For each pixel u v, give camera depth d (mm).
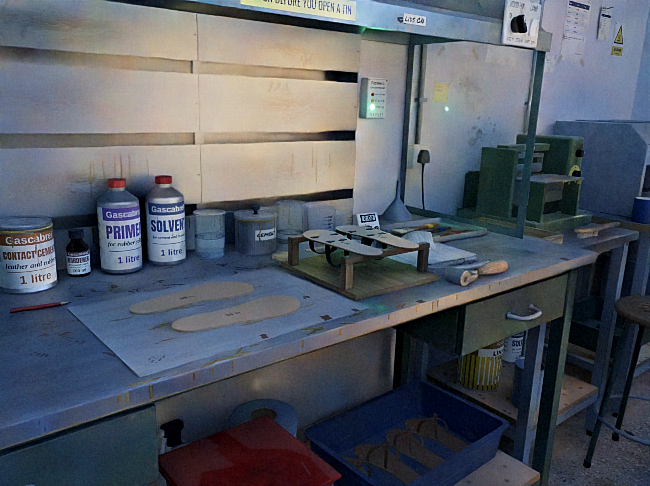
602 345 2193
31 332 938
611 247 2030
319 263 1337
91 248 1300
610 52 2808
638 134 2277
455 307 1308
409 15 1196
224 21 1387
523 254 1523
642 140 2267
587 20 2613
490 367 2135
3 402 727
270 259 1402
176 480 1174
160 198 1279
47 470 754
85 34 1198
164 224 1293
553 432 1709
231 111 1450
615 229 2113
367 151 1926
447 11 1305
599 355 2208
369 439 1861
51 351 872
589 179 2453
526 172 1650
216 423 1767
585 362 2506
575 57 2617
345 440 1803
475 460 1701
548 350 1653
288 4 1008
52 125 1195
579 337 2587
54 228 1337
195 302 1081
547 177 2061
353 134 1740
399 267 1323
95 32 1210
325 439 1744
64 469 769
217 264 1347
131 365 828
